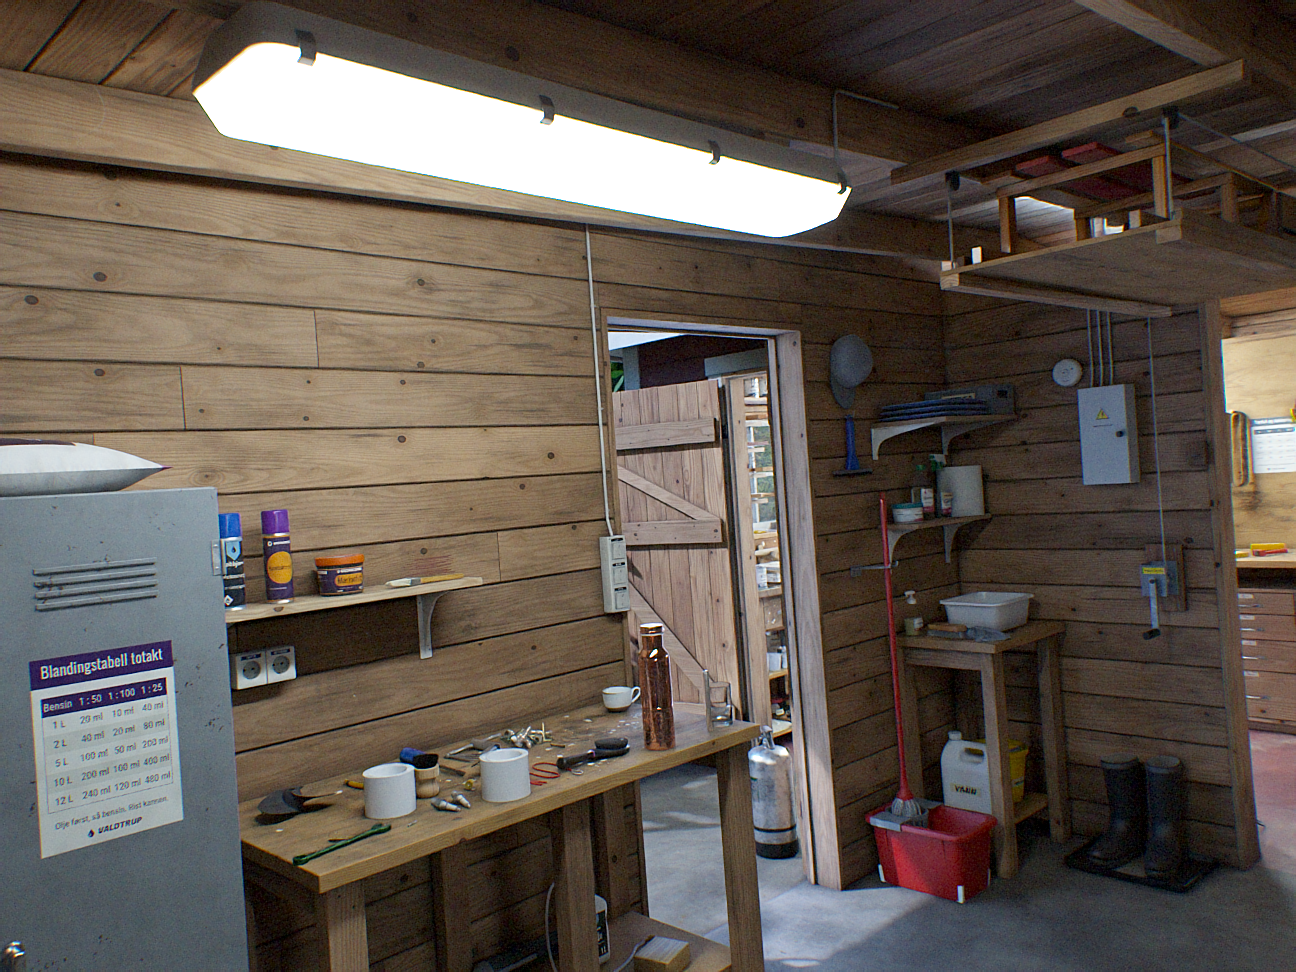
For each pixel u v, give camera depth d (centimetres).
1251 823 375.0
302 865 182.2
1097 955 313.5
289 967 231.1
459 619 265.5
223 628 178.8
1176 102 203.6
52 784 160.0
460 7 156.5
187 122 194.4
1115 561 394.6
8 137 174.1
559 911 219.8
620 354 606.4
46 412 202.8
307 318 240.8
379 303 253.8
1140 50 220.2
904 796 376.5
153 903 169.3
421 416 260.5
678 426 536.9
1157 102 204.6
